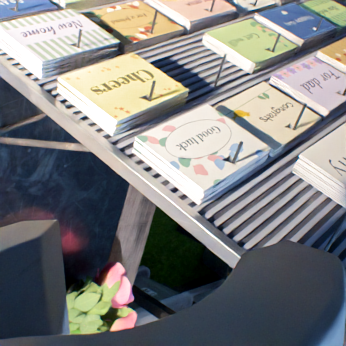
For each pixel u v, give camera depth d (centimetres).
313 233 33.8
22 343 9.3
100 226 88.9
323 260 13.6
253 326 9.6
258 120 41.1
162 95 39.1
